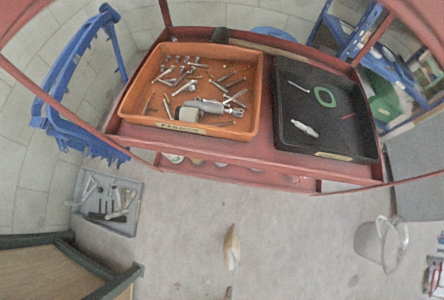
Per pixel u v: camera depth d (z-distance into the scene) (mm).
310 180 598
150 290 569
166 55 393
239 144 316
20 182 327
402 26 331
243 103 332
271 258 641
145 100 343
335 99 363
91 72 667
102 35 628
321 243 656
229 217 701
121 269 592
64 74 289
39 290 169
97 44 624
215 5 676
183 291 580
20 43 185
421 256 527
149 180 742
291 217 702
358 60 349
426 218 373
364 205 711
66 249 443
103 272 436
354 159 280
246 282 603
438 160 334
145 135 318
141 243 646
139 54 1040
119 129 322
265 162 264
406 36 362
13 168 290
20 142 320
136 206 654
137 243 644
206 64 381
